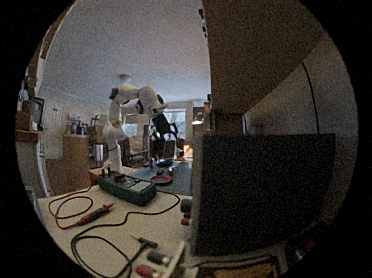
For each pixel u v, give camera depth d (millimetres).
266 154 74
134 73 2086
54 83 1124
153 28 967
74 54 806
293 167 65
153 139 4193
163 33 1090
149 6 573
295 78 168
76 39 532
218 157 82
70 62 921
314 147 57
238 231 69
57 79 1084
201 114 3845
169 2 558
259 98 373
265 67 182
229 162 80
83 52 908
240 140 80
